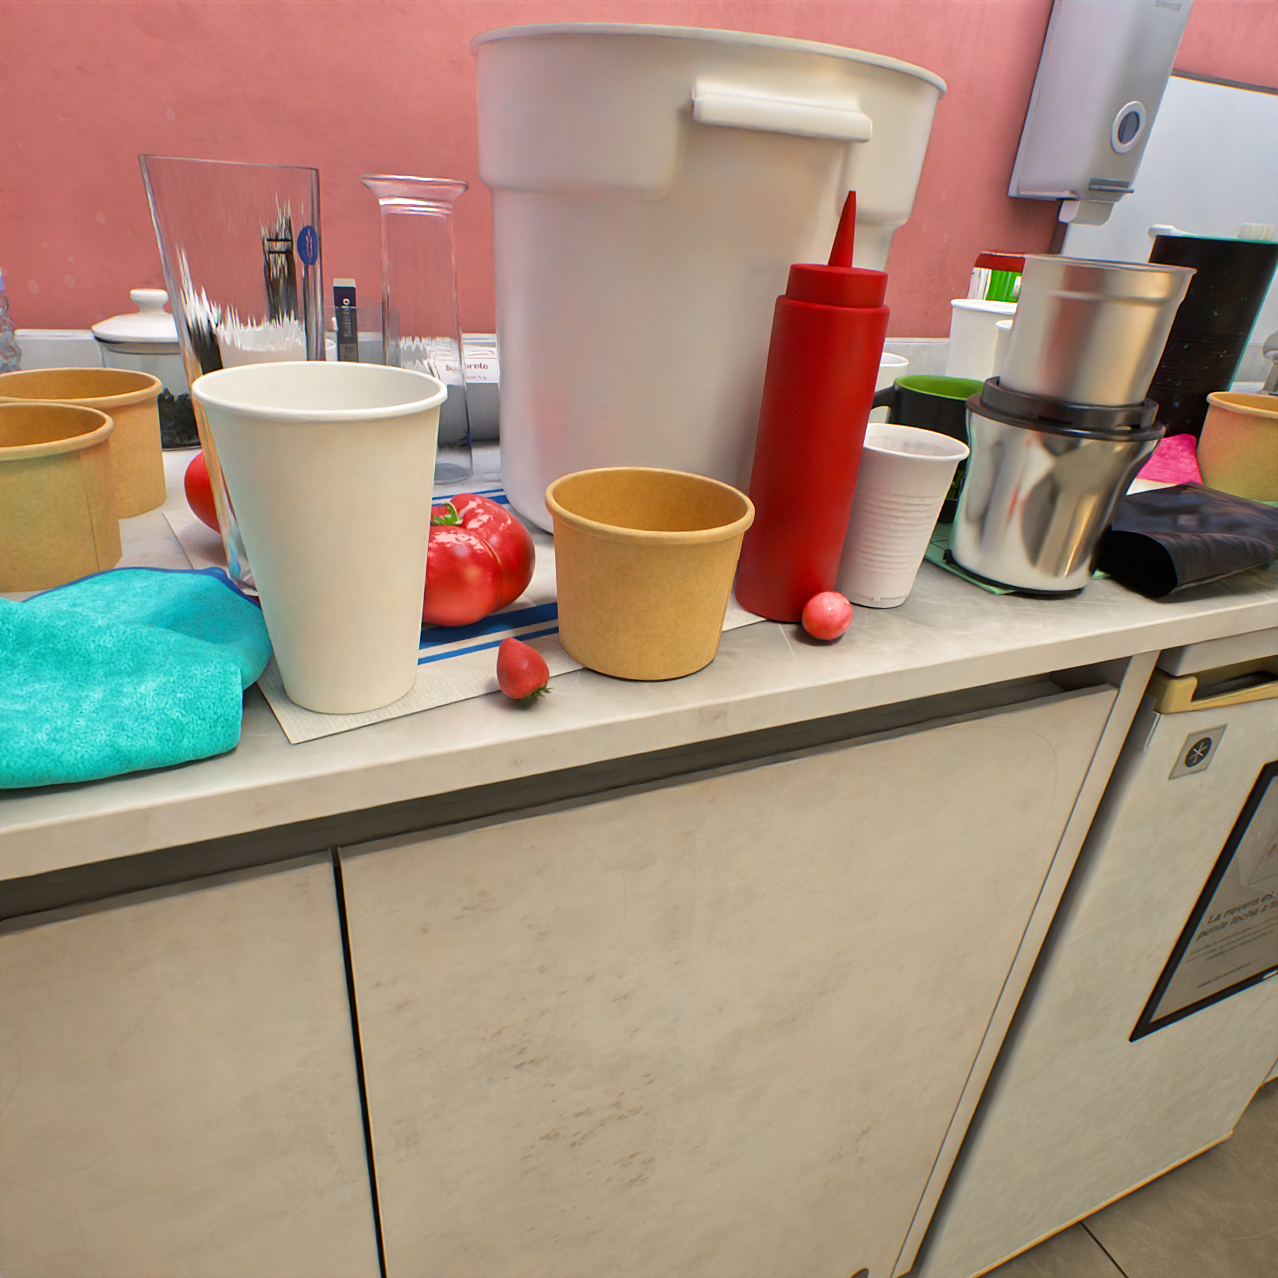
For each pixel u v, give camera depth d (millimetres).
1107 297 447
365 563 323
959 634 473
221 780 316
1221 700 596
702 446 480
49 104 670
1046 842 613
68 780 301
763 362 464
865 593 491
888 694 438
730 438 481
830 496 435
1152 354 465
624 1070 528
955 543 548
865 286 392
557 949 453
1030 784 569
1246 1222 1072
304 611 329
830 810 495
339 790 331
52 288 722
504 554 413
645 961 488
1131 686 566
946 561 557
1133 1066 864
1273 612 558
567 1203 570
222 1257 455
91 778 305
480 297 865
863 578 487
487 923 424
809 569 452
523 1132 514
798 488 432
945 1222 853
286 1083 417
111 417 506
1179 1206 1084
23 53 651
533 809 411
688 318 446
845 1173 728
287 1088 419
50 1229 398
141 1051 374
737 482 496
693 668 408
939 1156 795
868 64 401
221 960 369
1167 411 801
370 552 321
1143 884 682
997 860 596
